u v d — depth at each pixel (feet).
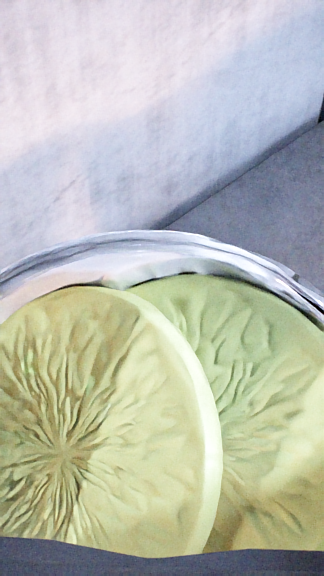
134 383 0.396
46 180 1.845
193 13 1.769
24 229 1.917
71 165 1.866
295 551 0.246
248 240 2.226
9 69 1.542
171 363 0.386
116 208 2.104
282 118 2.329
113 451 0.398
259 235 2.233
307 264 2.194
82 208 2.009
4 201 1.801
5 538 0.245
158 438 0.385
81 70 1.671
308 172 2.323
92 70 1.692
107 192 2.030
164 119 1.972
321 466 0.393
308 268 2.189
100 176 1.966
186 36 1.809
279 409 0.400
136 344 0.398
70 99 1.711
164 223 2.311
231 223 2.250
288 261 2.198
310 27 2.098
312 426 0.397
